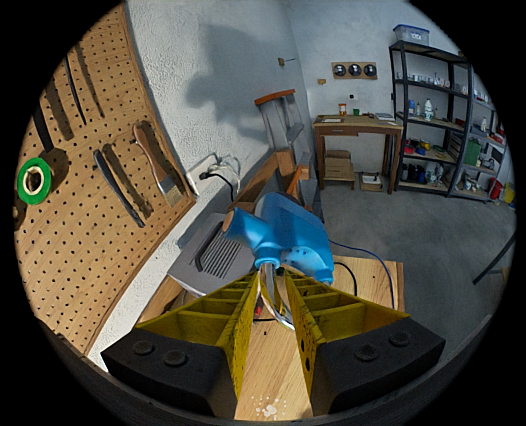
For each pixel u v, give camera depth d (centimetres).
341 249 137.9
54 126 10.0
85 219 19.2
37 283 7.8
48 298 9.3
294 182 70.3
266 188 94.2
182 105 38.8
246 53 60.3
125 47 16.2
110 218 24.3
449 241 97.7
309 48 134.5
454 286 68.9
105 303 21.3
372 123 132.4
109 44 12.4
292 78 126.4
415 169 153.4
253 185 60.7
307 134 184.3
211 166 48.1
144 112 27.5
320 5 86.1
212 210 56.7
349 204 177.2
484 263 59.5
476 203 105.0
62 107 10.2
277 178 104.3
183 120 40.5
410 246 114.7
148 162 31.4
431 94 100.9
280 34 94.7
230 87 55.9
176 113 37.7
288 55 114.5
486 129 63.4
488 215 83.6
